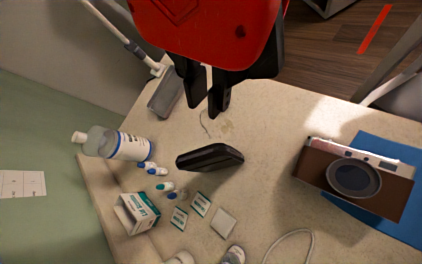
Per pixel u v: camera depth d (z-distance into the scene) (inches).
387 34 39.95
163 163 19.32
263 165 13.49
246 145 14.74
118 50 53.06
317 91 44.32
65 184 18.17
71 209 15.87
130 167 22.25
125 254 14.11
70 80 47.72
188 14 3.06
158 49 62.92
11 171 15.65
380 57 39.34
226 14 2.64
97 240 14.61
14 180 15.07
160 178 18.87
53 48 41.90
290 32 53.70
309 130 12.51
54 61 43.23
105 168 24.03
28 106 28.93
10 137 19.73
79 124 34.49
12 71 38.72
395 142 9.93
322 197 10.96
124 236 15.64
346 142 11.16
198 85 6.15
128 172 22.16
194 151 10.23
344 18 46.24
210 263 13.38
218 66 3.54
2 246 10.63
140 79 63.55
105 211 17.01
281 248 11.29
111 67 54.00
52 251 11.96
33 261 10.86
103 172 22.87
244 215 13.12
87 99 53.43
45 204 14.82
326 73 44.47
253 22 2.53
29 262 10.70
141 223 15.08
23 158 18.03
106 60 51.96
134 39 54.95
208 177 15.75
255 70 3.98
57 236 13.04
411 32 16.21
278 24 3.11
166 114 20.72
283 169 12.65
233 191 14.13
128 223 15.73
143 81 64.89
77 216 15.57
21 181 15.39
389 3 41.65
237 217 13.35
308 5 53.21
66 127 30.05
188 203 16.04
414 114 27.01
